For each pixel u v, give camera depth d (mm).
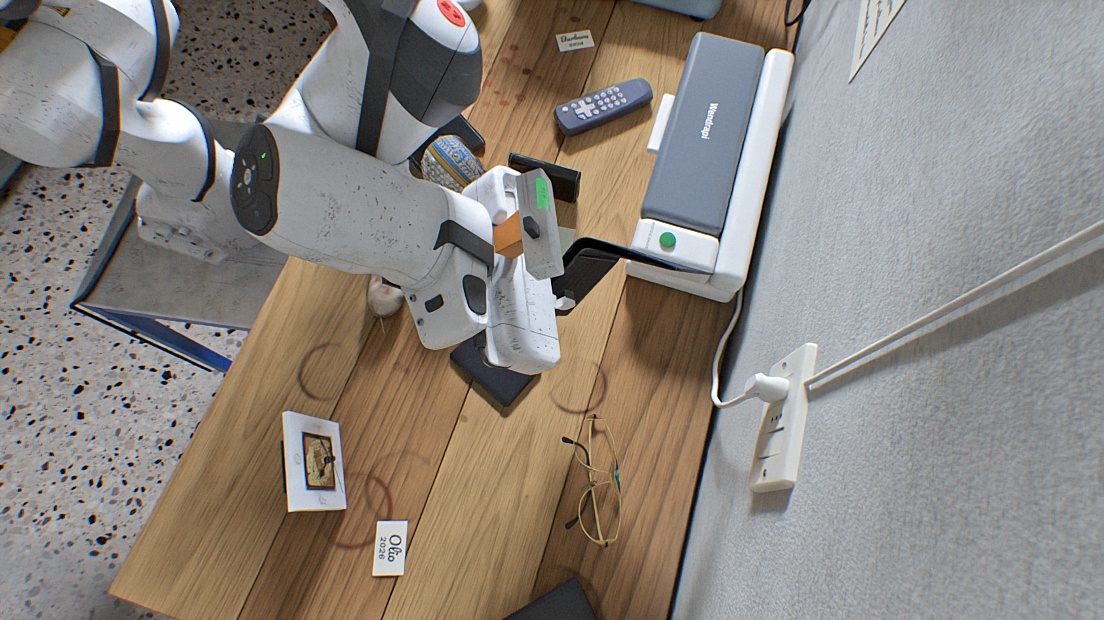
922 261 334
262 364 708
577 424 688
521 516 650
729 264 680
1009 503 218
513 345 479
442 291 443
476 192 535
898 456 299
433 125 414
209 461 667
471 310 435
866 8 600
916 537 265
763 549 438
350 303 739
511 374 698
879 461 315
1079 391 203
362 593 620
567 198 786
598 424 688
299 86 415
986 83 325
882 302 368
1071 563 186
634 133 840
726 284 687
